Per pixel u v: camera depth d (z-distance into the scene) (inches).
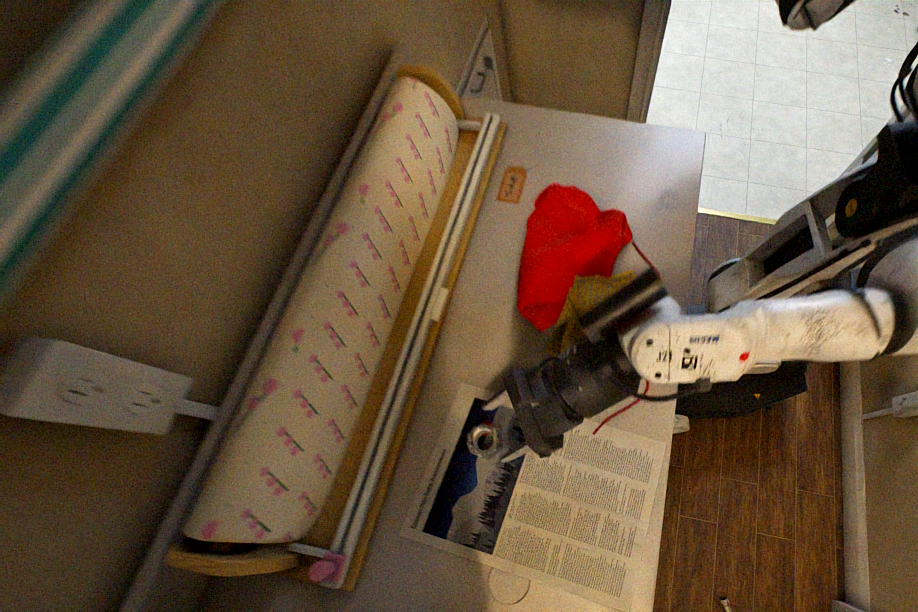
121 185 13.47
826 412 57.83
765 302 13.60
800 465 55.38
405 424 20.35
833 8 21.60
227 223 17.37
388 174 21.50
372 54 24.44
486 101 28.28
